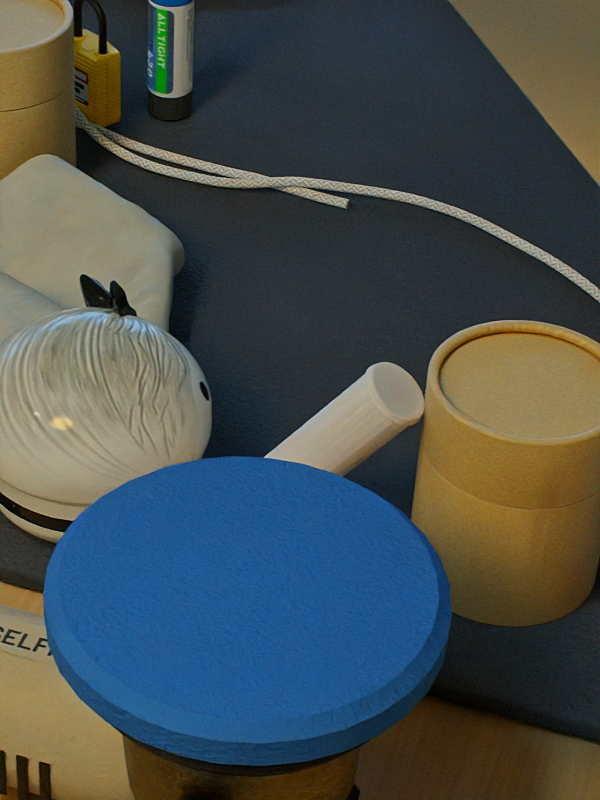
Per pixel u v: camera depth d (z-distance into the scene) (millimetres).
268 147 1137
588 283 1027
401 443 938
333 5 1267
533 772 801
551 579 832
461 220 1082
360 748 810
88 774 745
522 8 330
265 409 957
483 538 820
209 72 1202
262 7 1265
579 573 840
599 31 328
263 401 962
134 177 1113
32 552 880
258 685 663
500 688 820
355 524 724
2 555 879
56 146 1068
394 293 1030
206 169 1113
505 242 1066
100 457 836
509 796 792
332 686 663
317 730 653
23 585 875
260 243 1064
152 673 667
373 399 815
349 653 674
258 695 660
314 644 677
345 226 1077
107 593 696
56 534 867
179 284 1035
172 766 710
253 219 1081
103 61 1124
